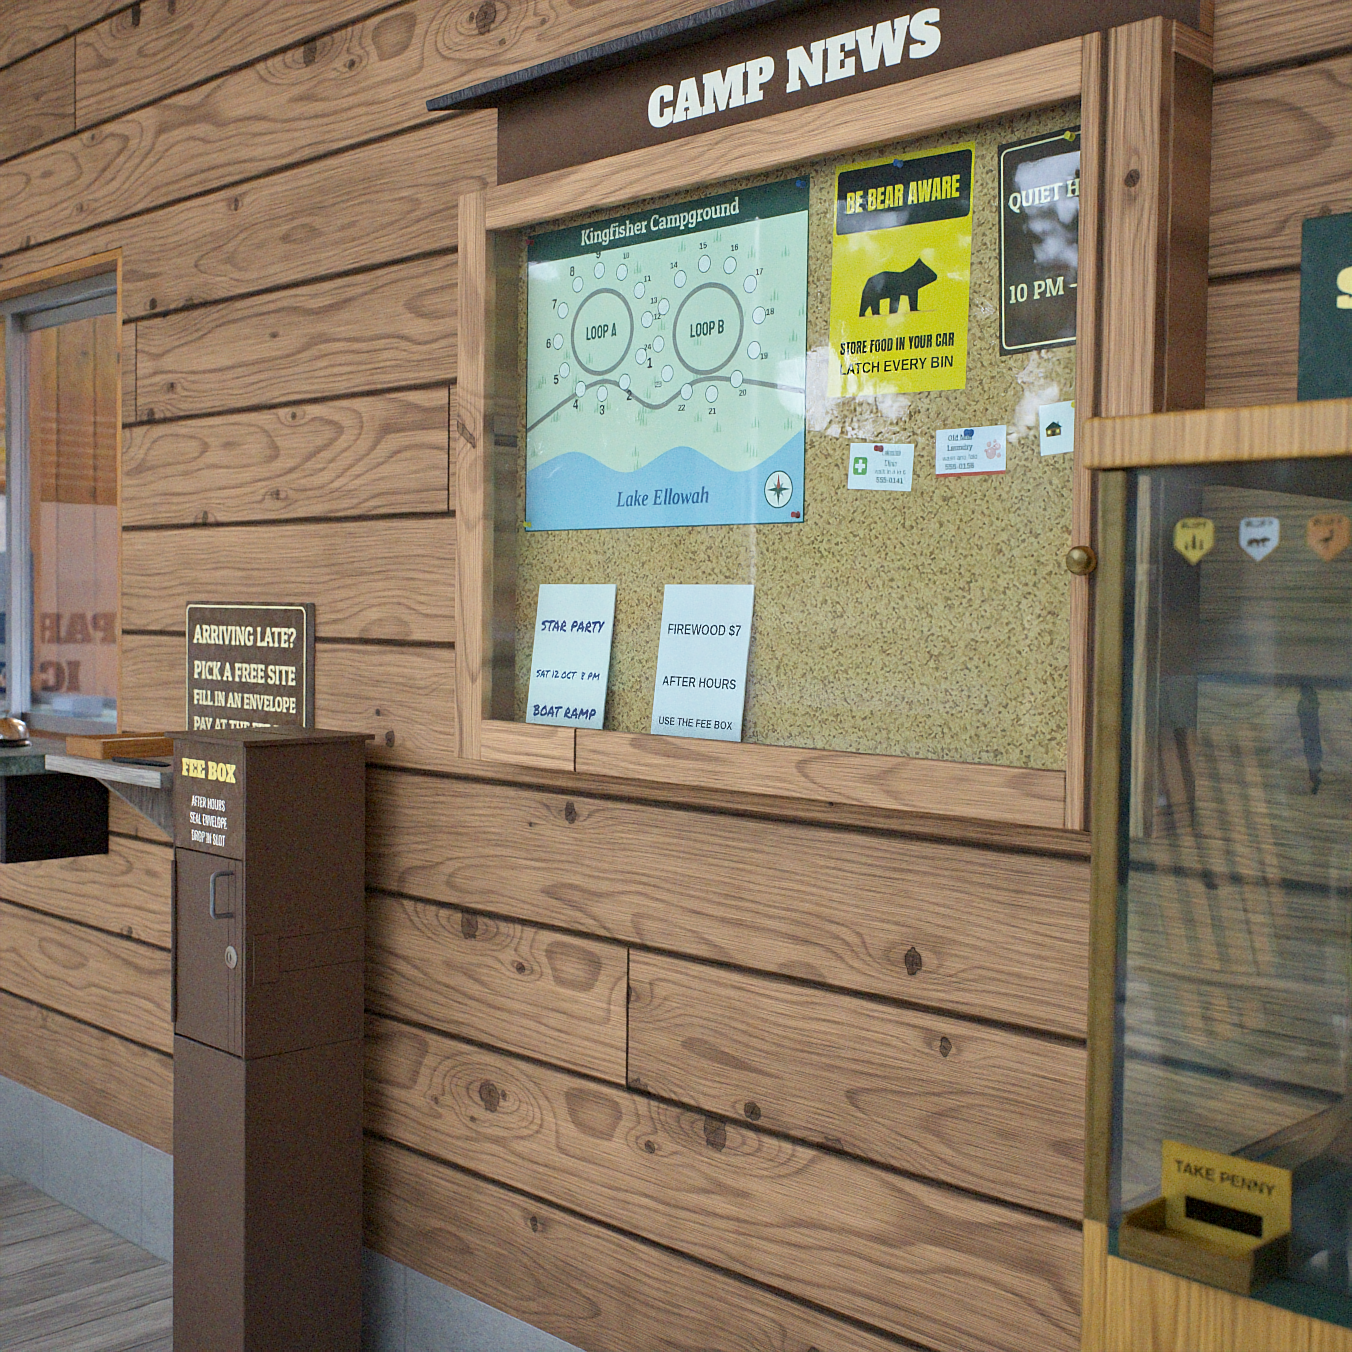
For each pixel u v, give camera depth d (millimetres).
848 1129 1969
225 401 2902
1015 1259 1811
